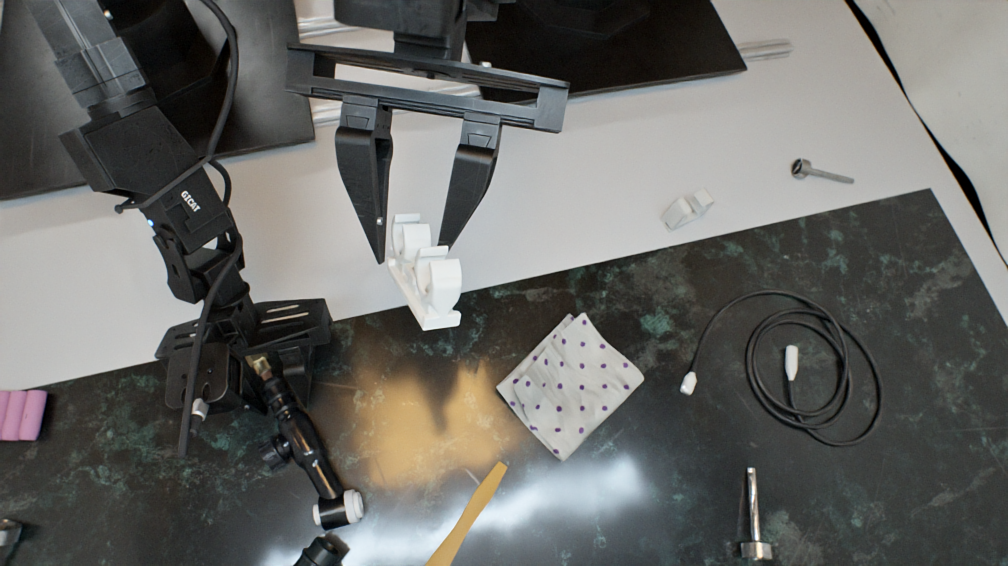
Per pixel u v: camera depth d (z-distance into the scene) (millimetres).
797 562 553
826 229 703
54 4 338
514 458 567
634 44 752
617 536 548
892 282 684
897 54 818
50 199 622
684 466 579
